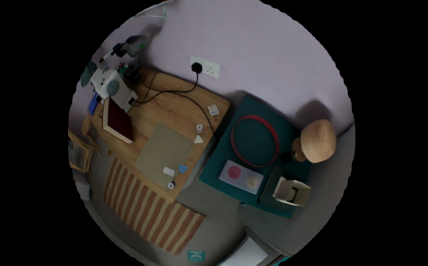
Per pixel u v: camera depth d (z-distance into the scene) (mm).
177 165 508
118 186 1088
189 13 234
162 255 828
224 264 678
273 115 492
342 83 112
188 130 558
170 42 419
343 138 243
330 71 150
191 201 1132
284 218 430
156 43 445
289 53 238
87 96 798
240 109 489
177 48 447
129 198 1064
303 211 332
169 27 324
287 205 359
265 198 370
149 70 670
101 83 302
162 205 1088
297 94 356
